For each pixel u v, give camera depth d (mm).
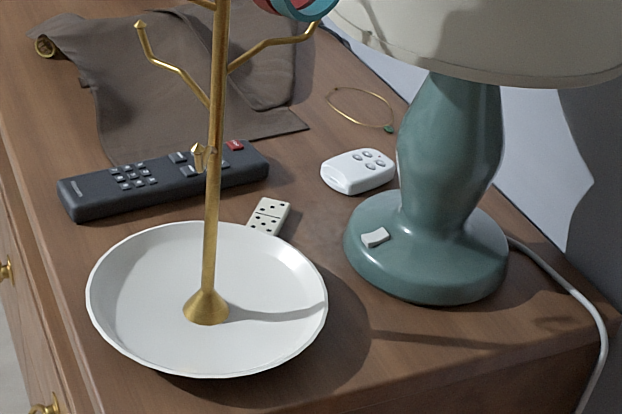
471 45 454
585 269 660
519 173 721
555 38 445
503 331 595
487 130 557
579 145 641
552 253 664
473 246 622
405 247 621
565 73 455
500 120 563
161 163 721
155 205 706
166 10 877
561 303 618
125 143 774
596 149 623
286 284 617
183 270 635
